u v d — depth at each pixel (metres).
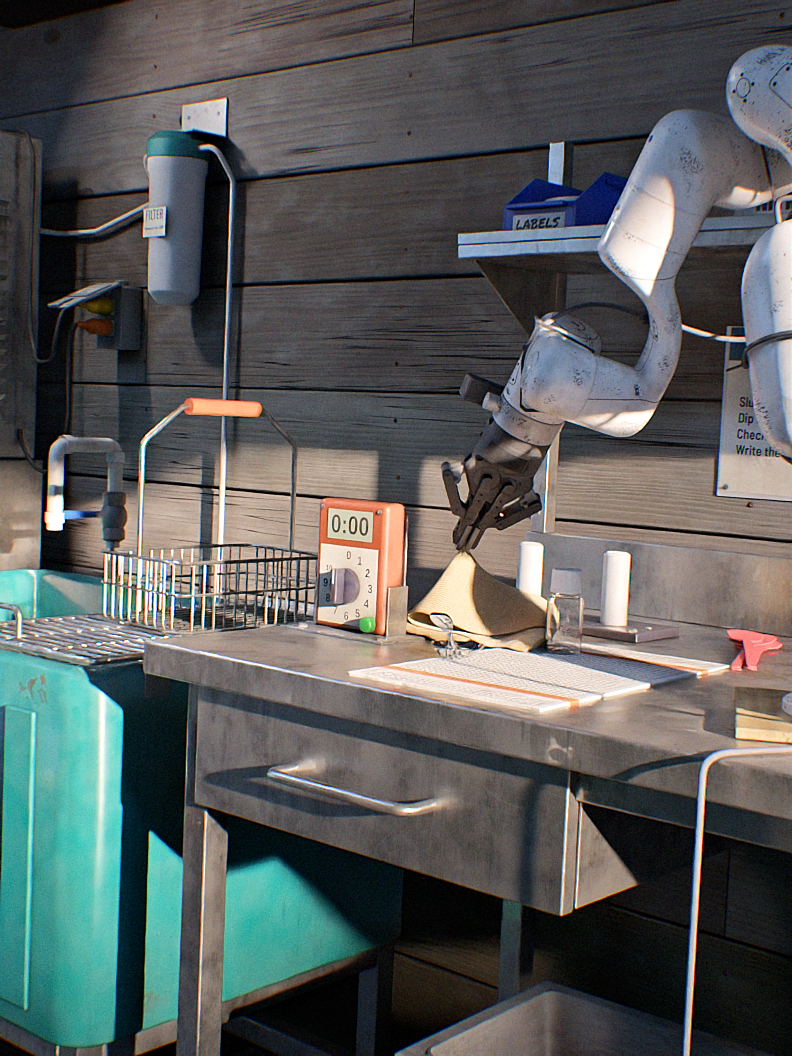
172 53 2.728
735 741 1.193
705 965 2.034
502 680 1.414
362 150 2.420
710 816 1.177
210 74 2.661
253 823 1.927
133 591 2.561
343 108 2.445
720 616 1.889
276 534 2.576
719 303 1.994
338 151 2.455
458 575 1.683
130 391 2.834
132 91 2.808
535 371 1.488
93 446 2.626
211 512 2.688
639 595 1.968
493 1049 1.709
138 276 2.810
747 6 1.956
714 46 1.990
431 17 2.316
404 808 1.328
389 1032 2.206
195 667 1.527
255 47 2.581
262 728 1.503
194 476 2.717
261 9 2.569
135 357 2.822
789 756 1.146
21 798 1.780
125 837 1.767
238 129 2.615
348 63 2.436
